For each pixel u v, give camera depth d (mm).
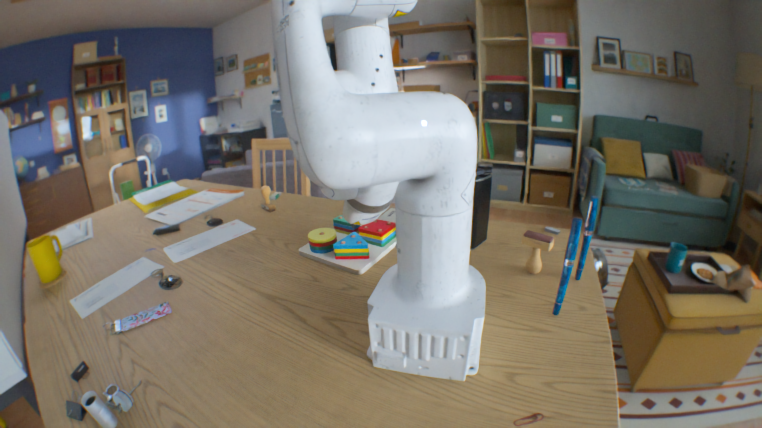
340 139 218
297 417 247
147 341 319
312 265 538
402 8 317
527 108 2658
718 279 630
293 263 545
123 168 3055
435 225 280
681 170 1776
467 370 294
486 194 549
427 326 276
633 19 1900
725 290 600
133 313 371
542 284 436
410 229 292
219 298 436
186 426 212
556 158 2395
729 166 1743
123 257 547
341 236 625
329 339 360
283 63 230
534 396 251
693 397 607
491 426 227
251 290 461
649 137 2025
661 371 676
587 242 407
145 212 846
